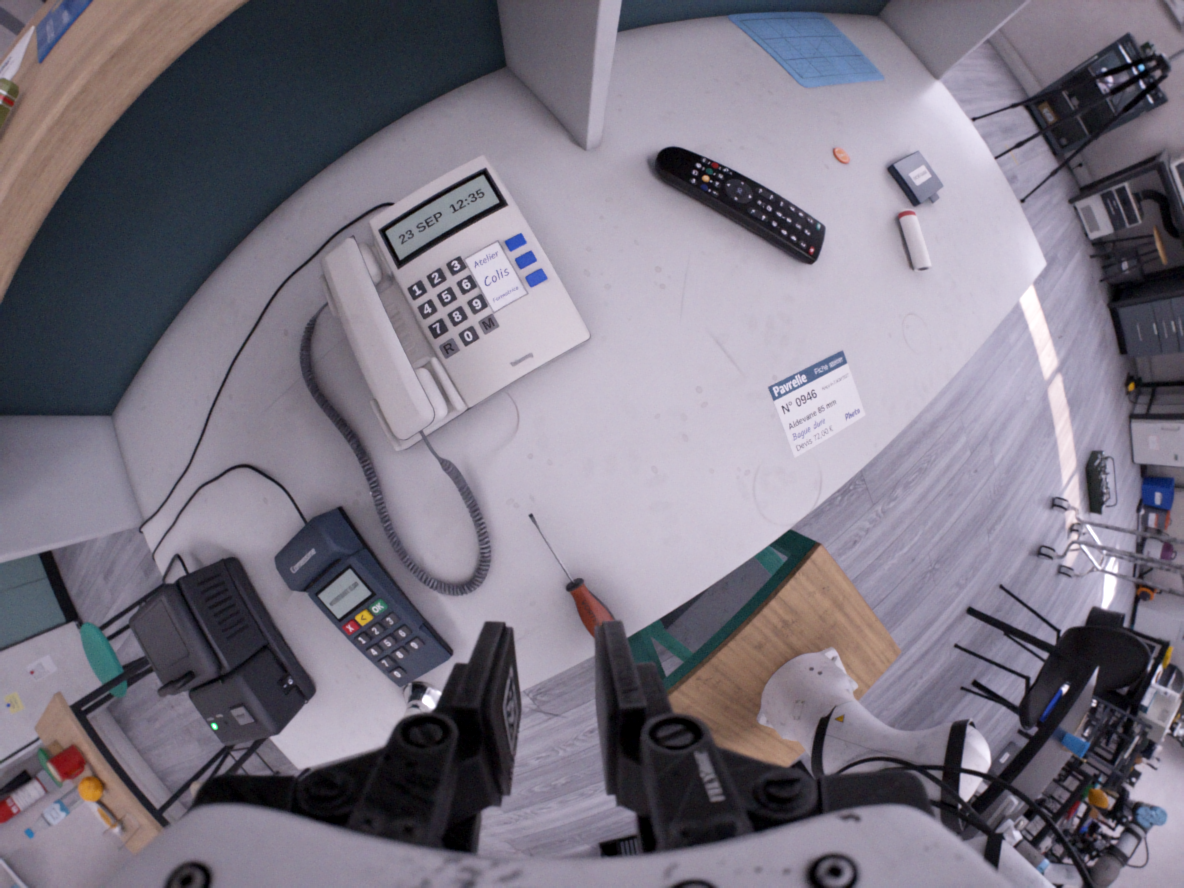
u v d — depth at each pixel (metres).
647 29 0.337
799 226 0.339
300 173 0.302
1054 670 0.845
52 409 0.195
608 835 1.192
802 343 0.370
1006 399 1.230
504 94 0.333
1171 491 1.248
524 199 0.343
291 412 0.336
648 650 0.743
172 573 0.327
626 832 1.197
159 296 0.264
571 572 0.365
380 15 0.180
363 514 0.348
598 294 0.354
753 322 0.365
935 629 1.253
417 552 0.354
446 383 0.316
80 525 0.210
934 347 0.385
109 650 0.569
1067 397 1.294
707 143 0.352
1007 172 1.198
